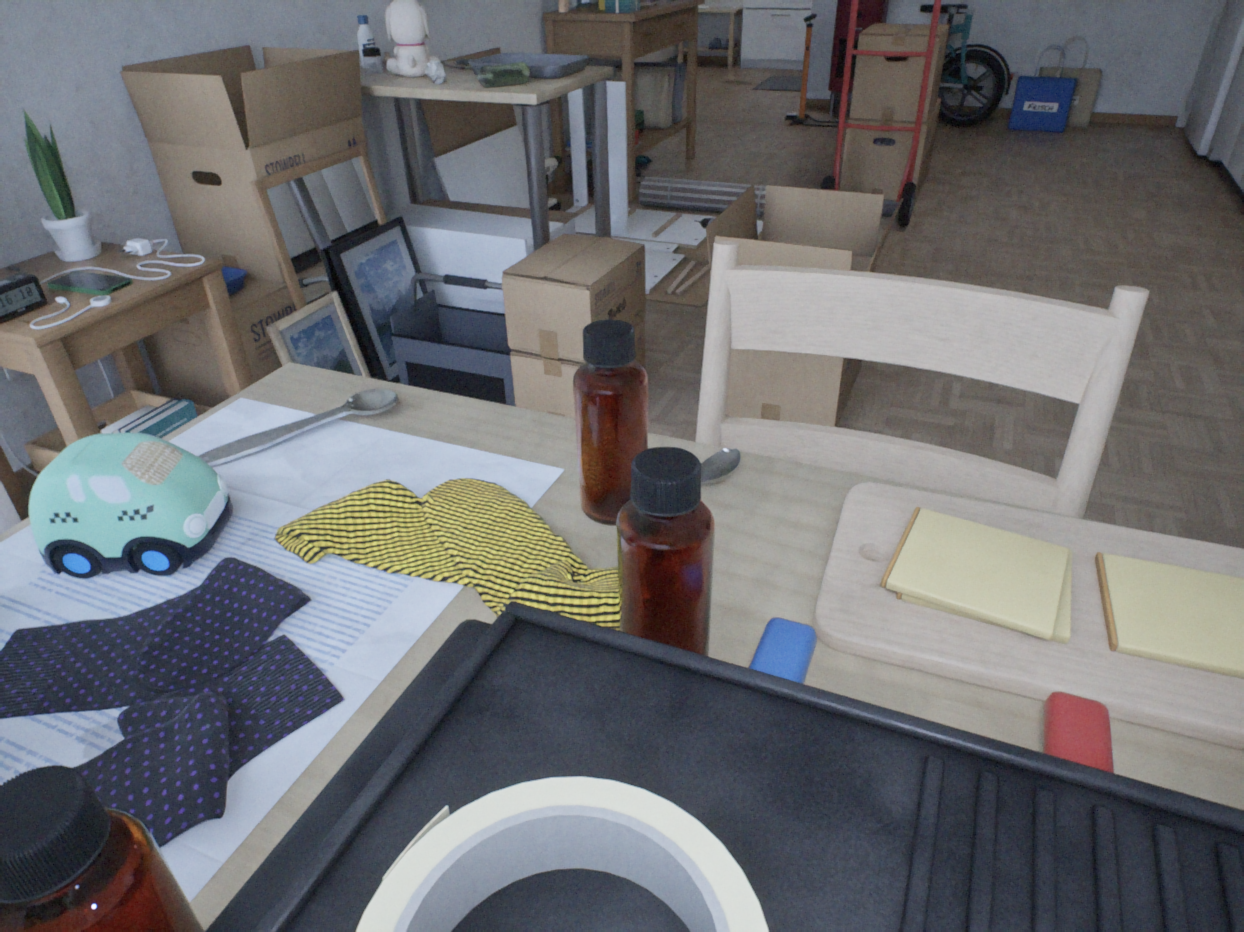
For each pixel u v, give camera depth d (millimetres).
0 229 1763
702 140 4853
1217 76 4033
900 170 3639
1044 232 3324
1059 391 718
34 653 443
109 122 1934
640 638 309
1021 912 226
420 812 255
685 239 3281
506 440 622
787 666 362
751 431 844
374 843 247
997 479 768
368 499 522
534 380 2045
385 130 2807
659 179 3685
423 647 445
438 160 2990
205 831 356
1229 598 437
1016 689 406
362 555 501
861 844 243
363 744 287
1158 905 227
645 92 4092
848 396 2209
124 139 1975
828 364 1969
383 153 2820
